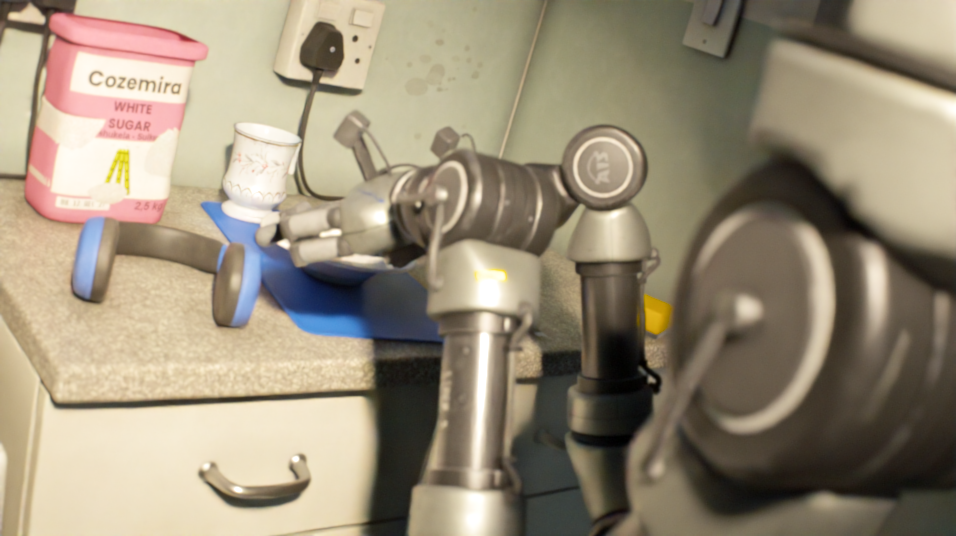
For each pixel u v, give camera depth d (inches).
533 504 48.68
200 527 36.38
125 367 30.99
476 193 27.04
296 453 37.99
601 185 34.15
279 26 52.34
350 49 53.75
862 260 12.43
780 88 13.58
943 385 12.70
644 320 35.93
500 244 27.87
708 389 14.64
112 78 40.17
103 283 33.47
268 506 38.09
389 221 31.28
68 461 31.87
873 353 12.16
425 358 39.05
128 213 42.98
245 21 51.01
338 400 38.33
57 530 32.50
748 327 13.87
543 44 63.05
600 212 34.30
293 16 51.77
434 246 27.26
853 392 12.27
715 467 14.54
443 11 58.48
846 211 12.84
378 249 31.84
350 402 38.75
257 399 35.90
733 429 14.10
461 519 25.25
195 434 34.74
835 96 12.61
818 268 13.03
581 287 35.73
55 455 31.48
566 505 50.50
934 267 12.29
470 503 25.36
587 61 60.36
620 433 34.72
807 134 12.93
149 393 31.78
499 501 25.55
